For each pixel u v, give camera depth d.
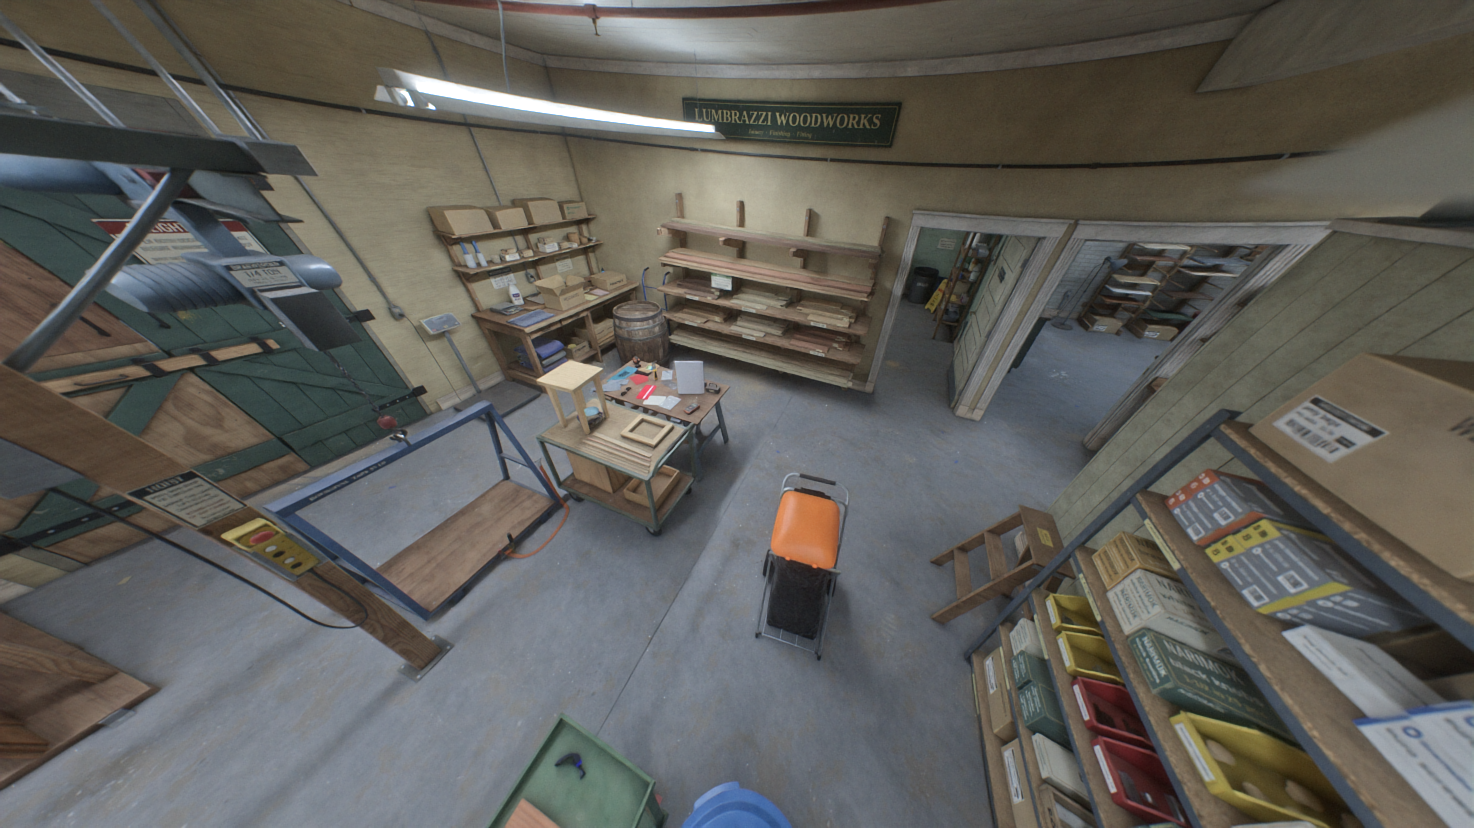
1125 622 1.322
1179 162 2.706
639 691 2.083
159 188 1.186
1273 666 0.953
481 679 2.131
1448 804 0.809
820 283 3.663
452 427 2.329
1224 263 5.646
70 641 2.404
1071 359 5.649
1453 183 0.136
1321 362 1.489
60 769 2.031
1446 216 1.407
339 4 2.928
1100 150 2.837
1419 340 1.320
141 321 2.578
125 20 2.412
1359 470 0.922
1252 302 1.774
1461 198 0.129
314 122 2.895
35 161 1.350
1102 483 2.249
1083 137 2.832
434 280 3.639
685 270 4.674
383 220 3.258
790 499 2.031
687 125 2.990
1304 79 2.491
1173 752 1.104
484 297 4.062
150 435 2.710
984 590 2.152
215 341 2.771
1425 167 0.147
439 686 2.116
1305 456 1.002
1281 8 2.250
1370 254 1.495
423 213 3.463
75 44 2.337
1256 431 1.105
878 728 2.016
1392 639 1.000
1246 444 1.079
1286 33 2.140
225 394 2.860
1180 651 1.210
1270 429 1.078
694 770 1.866
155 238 2.533
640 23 2.418
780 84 3.348
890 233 3.601
